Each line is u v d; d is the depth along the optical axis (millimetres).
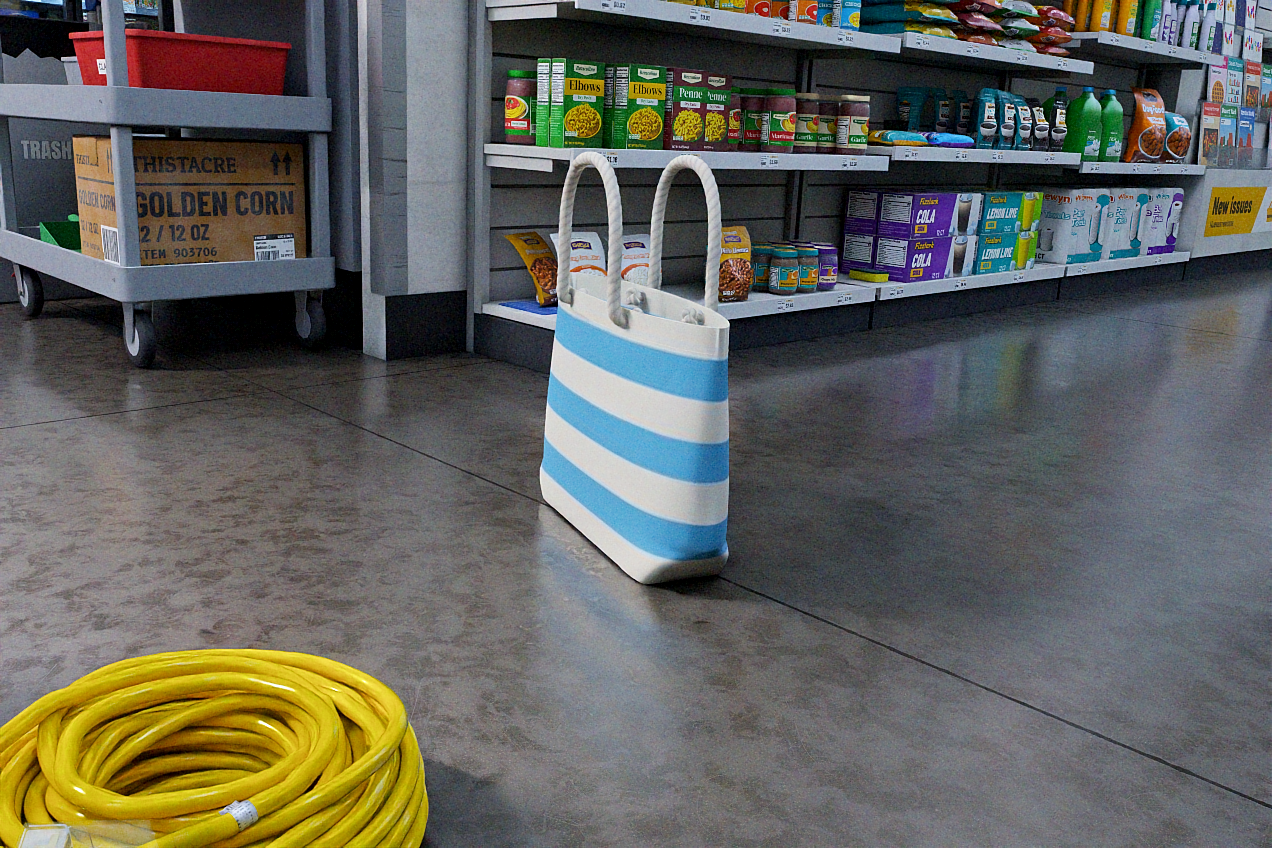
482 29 2519
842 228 3664
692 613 1318
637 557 1389
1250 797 994
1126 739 1082
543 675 1153
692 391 1305
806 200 3500
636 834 901
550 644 1223
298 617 1259
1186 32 4526
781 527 1619
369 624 1250
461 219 2660
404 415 2129
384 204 2506
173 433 1942
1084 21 3995
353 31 2516
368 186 2542
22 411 2034
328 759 801
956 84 3953
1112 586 1458
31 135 3033
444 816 913
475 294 2686
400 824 811
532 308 2631
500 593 1348
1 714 1033
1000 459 2020
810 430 2158
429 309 2649
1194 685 1198
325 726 831
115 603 1273
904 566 1493
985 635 1295
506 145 2525
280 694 886
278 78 2508
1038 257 4258
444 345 2702
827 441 2086
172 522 1528
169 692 897
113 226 2387
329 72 2592
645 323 1350
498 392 2343
